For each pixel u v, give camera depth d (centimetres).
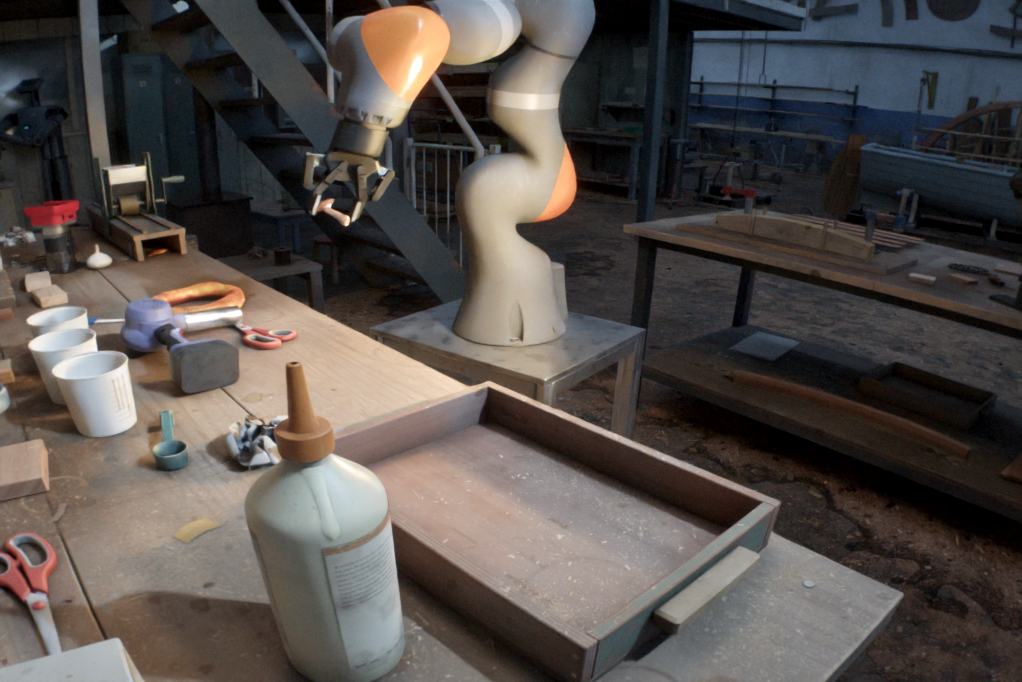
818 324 357.2
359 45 86.3
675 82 709.7
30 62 643.3
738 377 228.7
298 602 38.8
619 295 397.8
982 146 752.3
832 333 343.9
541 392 129.5
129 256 159.9
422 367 97.2
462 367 140.1
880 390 214.9
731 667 45.3
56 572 51.8
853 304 395.2
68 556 55.1
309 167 95.9
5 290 124.2
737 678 44.2
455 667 45.5
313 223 597.2
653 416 251.7
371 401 86.5
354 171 99.2
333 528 36.5
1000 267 188.8
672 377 235.0
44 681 33.3
